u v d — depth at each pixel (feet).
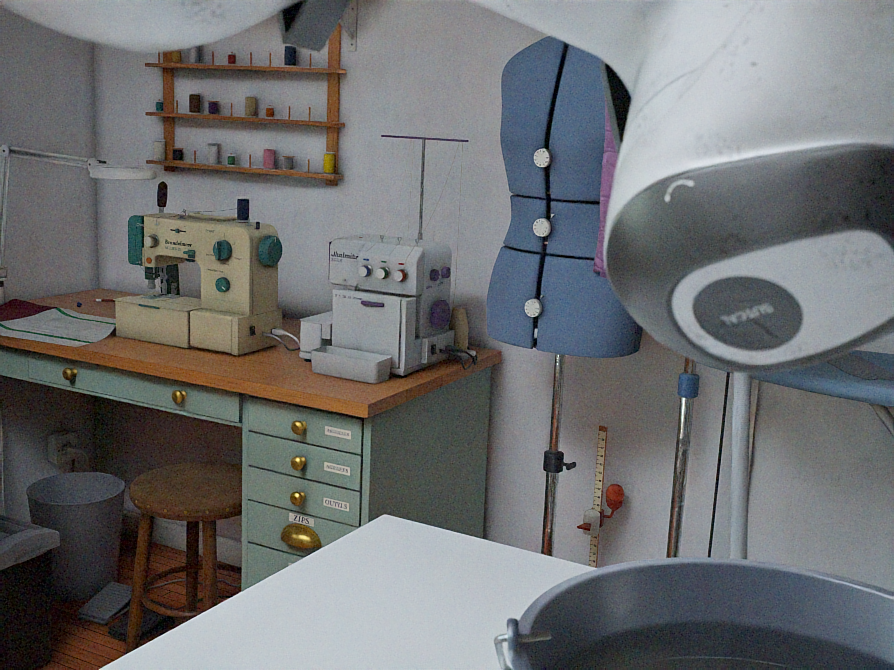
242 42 9.560
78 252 10.540
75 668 8.526
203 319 8.234
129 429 10.937
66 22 1.092
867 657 2.494
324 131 9.309
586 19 1.389
